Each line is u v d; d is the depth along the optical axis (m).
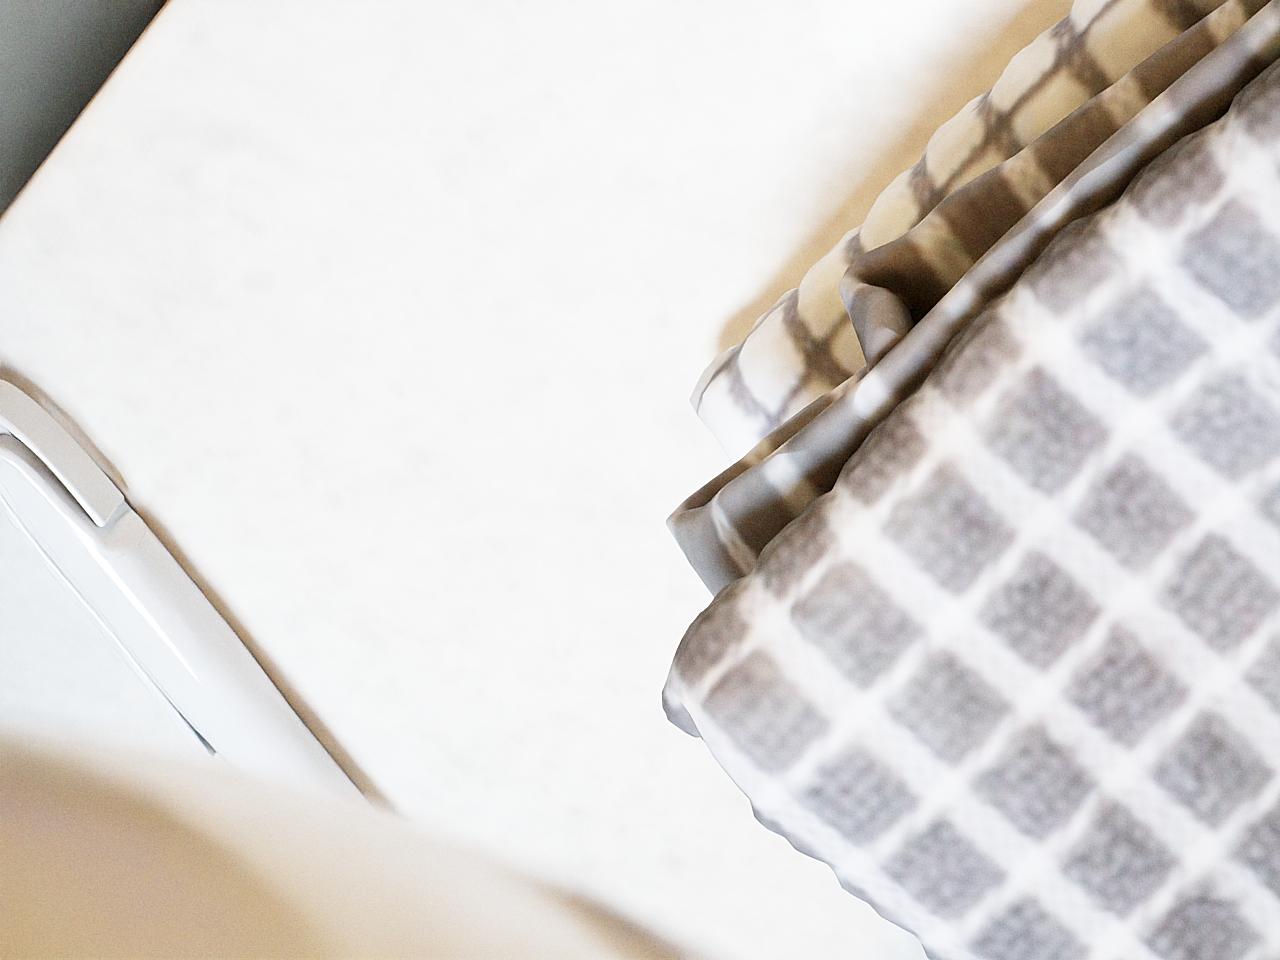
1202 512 0.229
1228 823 0.235
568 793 0.342
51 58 0.648
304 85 0.297
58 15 0.641
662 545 0.318
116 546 0.327
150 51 0.300
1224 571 0.230
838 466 0.238
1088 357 0.223
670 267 0.298
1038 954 0.238
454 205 0.301
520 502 0.320
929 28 0.276
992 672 0.230
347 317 0.312
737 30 0.281
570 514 0.319
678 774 0.336
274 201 0.306
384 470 0.322
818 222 0.290
